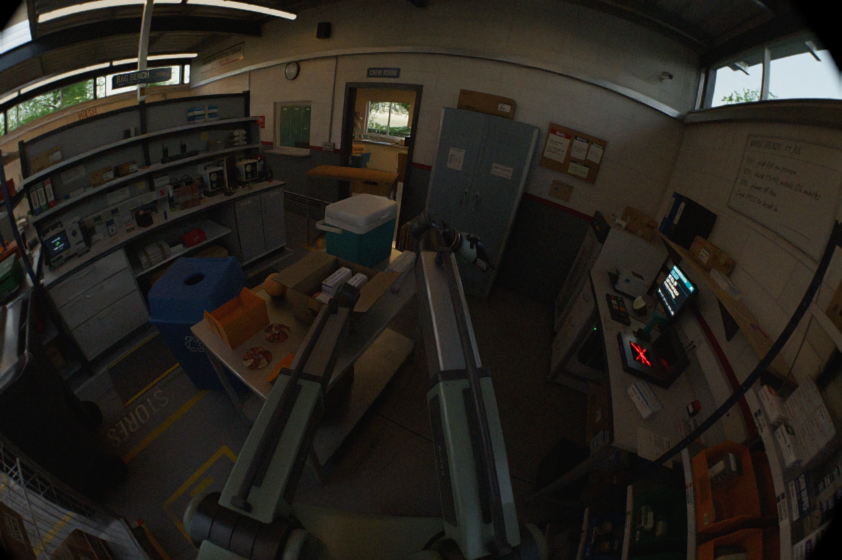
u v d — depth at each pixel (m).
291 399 0.420
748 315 0.630
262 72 3.269
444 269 0.508
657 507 0.575
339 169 3.131
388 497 1.277
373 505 1.226
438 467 0.361
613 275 1.772
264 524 0.245
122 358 1.521
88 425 0.856
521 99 2.200
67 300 1.031
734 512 0.252
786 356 0.382
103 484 0.695
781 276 0.484
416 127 2.814
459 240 0.643
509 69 2.090
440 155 2.447
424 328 0.490
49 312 0.869
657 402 0.838
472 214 2.590
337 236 1.366
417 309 2.705
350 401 1.536
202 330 0.961
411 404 1.824
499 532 0.244
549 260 2.855
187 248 2.104
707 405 0.787
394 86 2.662
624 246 1.805
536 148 2.378
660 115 1.594
